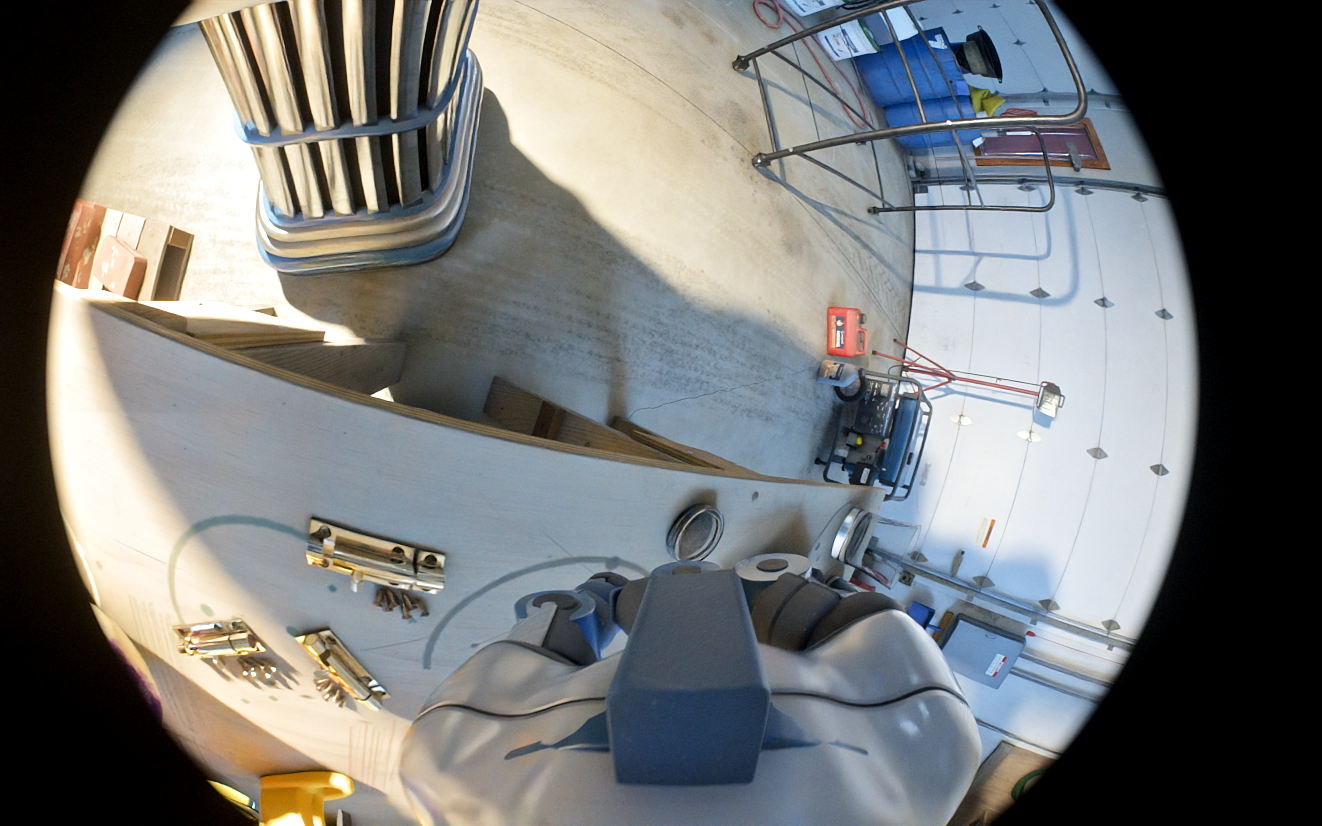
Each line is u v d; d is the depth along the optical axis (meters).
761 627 0.075
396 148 0.347
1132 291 0.641
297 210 0.398
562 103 0.824
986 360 1.773
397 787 0.128
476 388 0.856
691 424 1.228
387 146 0.358
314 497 0.113
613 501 0.192
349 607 0.122
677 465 0.223
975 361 1.853
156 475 0.062
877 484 2.330
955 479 1.808
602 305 0.996
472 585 0.156
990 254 1.778
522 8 0.674
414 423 0.135
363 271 0.632
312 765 0.090
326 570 0.116
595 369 1.015
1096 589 0.574
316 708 0.103
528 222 0.853
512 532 0.165
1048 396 1.104
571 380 0.983
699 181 1.101
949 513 1.770
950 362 2.035
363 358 0.456
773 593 0.079
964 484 1.737
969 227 1.941
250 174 0.440
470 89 0.520
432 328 0.779
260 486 0.098
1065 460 1.089
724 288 1.218
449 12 0.171
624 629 0.089
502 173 0.792
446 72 0.270
